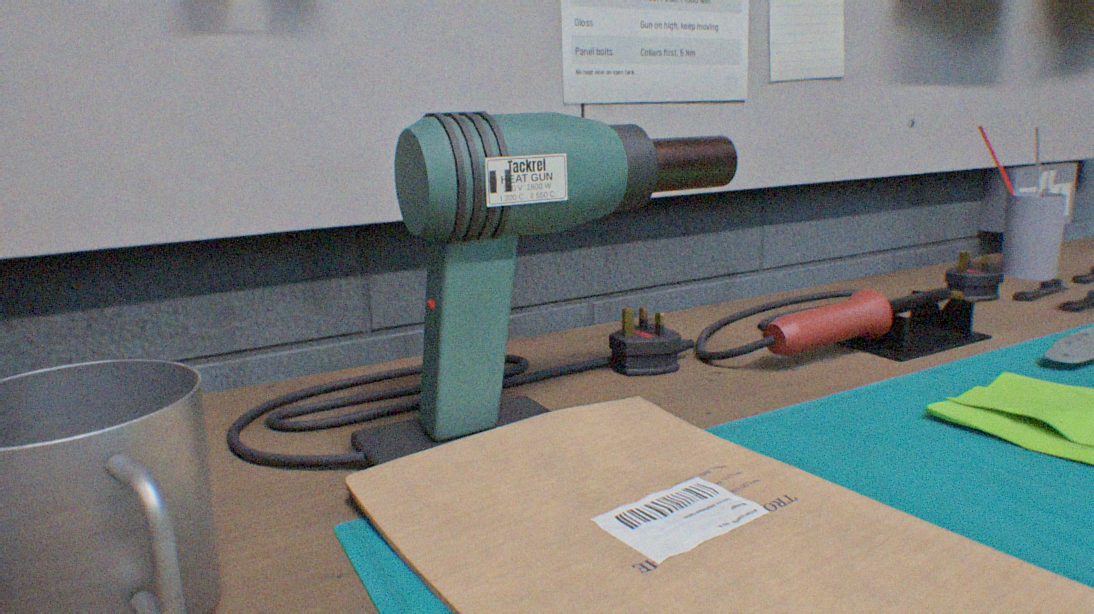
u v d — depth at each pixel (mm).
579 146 448
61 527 263
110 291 569
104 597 275
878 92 865
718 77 752
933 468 429
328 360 658
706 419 514
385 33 596
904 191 969
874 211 950
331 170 596
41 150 504
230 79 550
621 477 422
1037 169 854
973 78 940
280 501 419
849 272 948
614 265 780
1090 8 1033
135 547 280
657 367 604
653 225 794
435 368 454
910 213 983
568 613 309
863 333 631
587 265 764
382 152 612
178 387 342
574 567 340
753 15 762
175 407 289
